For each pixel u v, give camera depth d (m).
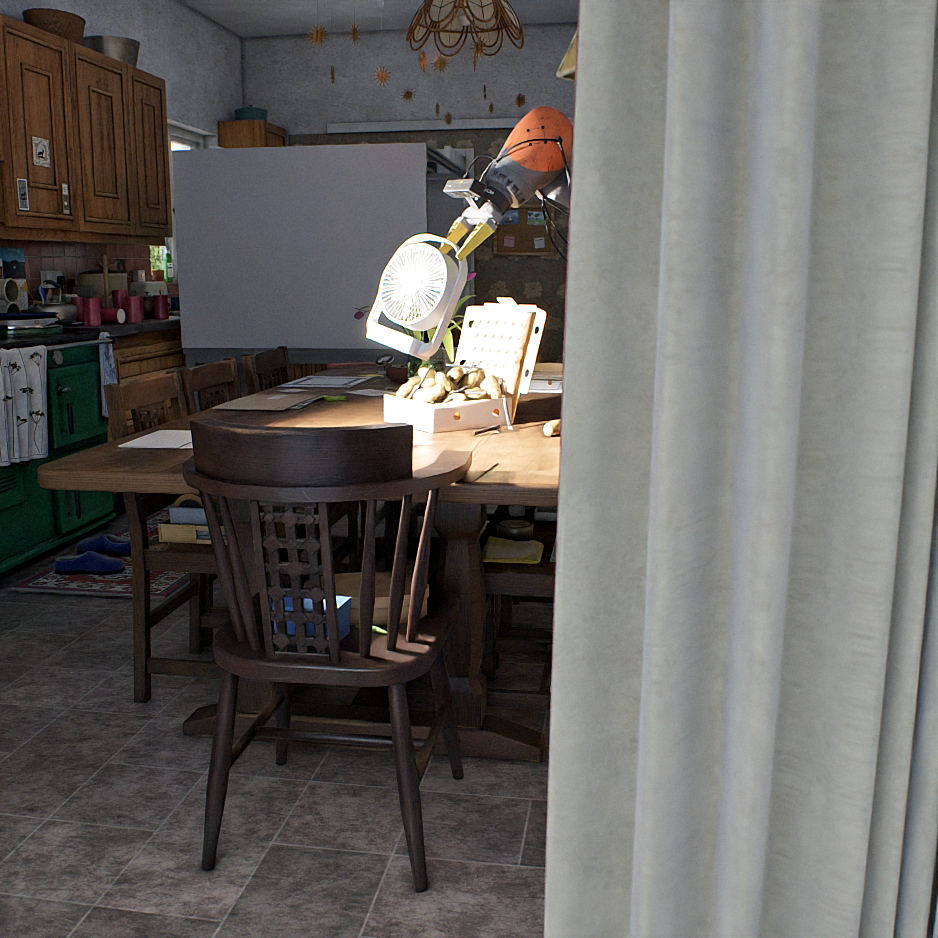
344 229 4.747
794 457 0.785
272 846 1.965
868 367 0.782
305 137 7.478
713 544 0.872
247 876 1.863
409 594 1.957
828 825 0.861
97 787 2.187
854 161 0.782
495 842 1.980
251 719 2.402
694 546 0.845
